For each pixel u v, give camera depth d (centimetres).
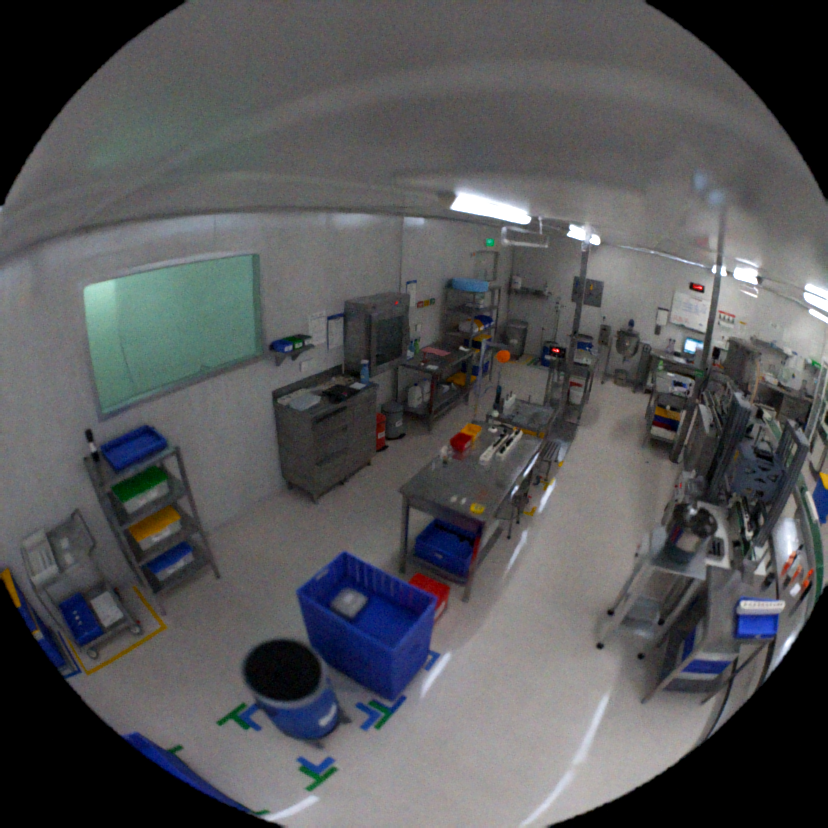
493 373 692.0
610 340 668.1
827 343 400.8
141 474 207.6
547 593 261.4
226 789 85.7
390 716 169.1
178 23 10.6
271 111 40.5
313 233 319.9
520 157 68.1
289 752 134.6
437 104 40.5
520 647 217.5
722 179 40.1
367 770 131.0
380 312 386.2
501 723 163.5
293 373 345.8
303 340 321.6
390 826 85.9
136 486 196.0
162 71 18.7
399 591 197.2
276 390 329.7
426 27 19.7
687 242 179.3
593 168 64.9
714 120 21.4
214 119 39.2
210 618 216.1
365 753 142.7
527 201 138.9
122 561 217.8
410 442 462.7
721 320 568.2
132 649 167.3
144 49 12.0
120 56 10.0
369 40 22.2
